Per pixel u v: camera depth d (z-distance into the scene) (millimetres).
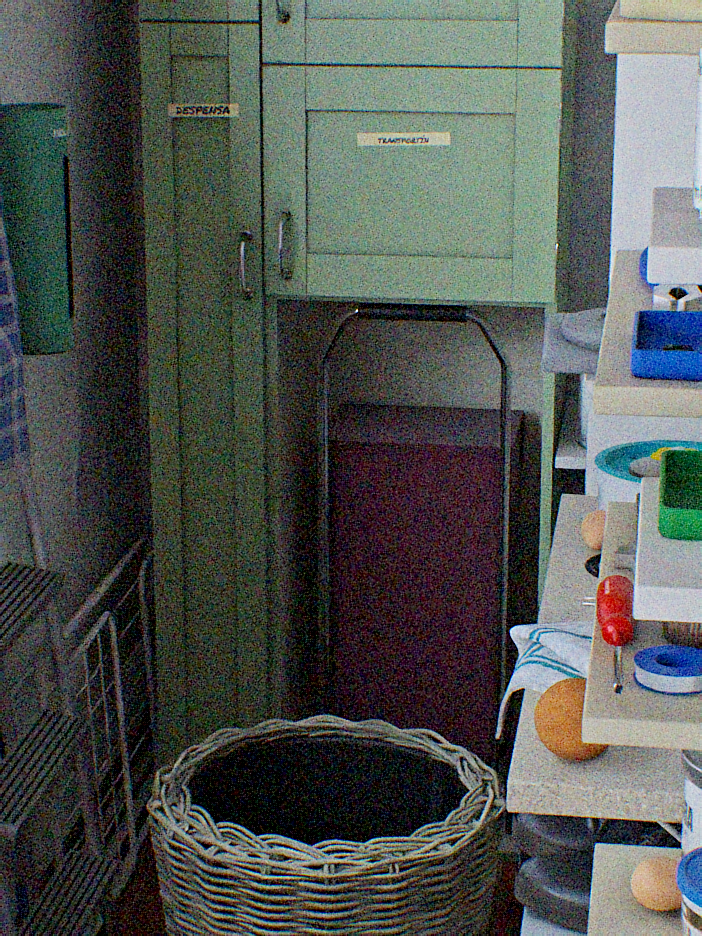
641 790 1831
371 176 3373
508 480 3565
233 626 3624
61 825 3586
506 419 3530
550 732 1868
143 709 4139
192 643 3644
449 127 3333
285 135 3368
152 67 3371
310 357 3825
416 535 3645
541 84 3285
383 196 3379
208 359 3499
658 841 1927
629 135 1678
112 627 3495
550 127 3301
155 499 3573
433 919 2758
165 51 3360
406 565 3663
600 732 1293
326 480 3611
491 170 3341
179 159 3413
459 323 3843
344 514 3655
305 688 3926
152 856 3699
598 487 2547
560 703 1873
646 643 1415
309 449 3857
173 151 3407
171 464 3551
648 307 1454
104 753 3853
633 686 1340
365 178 3376
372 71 3319
